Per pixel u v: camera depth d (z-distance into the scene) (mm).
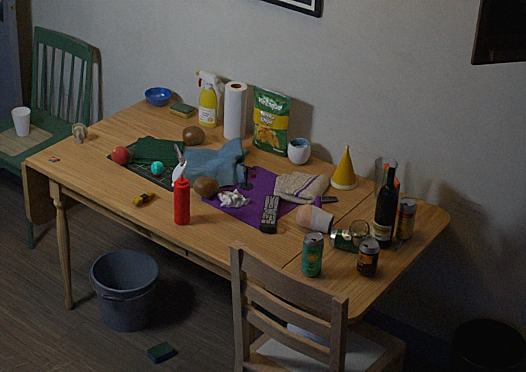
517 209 3044
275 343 2908
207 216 3073
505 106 2941
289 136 3557
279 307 2561
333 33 3261
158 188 3213
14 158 3861
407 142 3228
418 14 3023
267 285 2541
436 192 3225
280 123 3401
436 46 3023
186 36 3709
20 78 4212
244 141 3564
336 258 2899
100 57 4085
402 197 3256
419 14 3021
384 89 3210
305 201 3161
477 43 2575
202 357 3448
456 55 2988
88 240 4098
